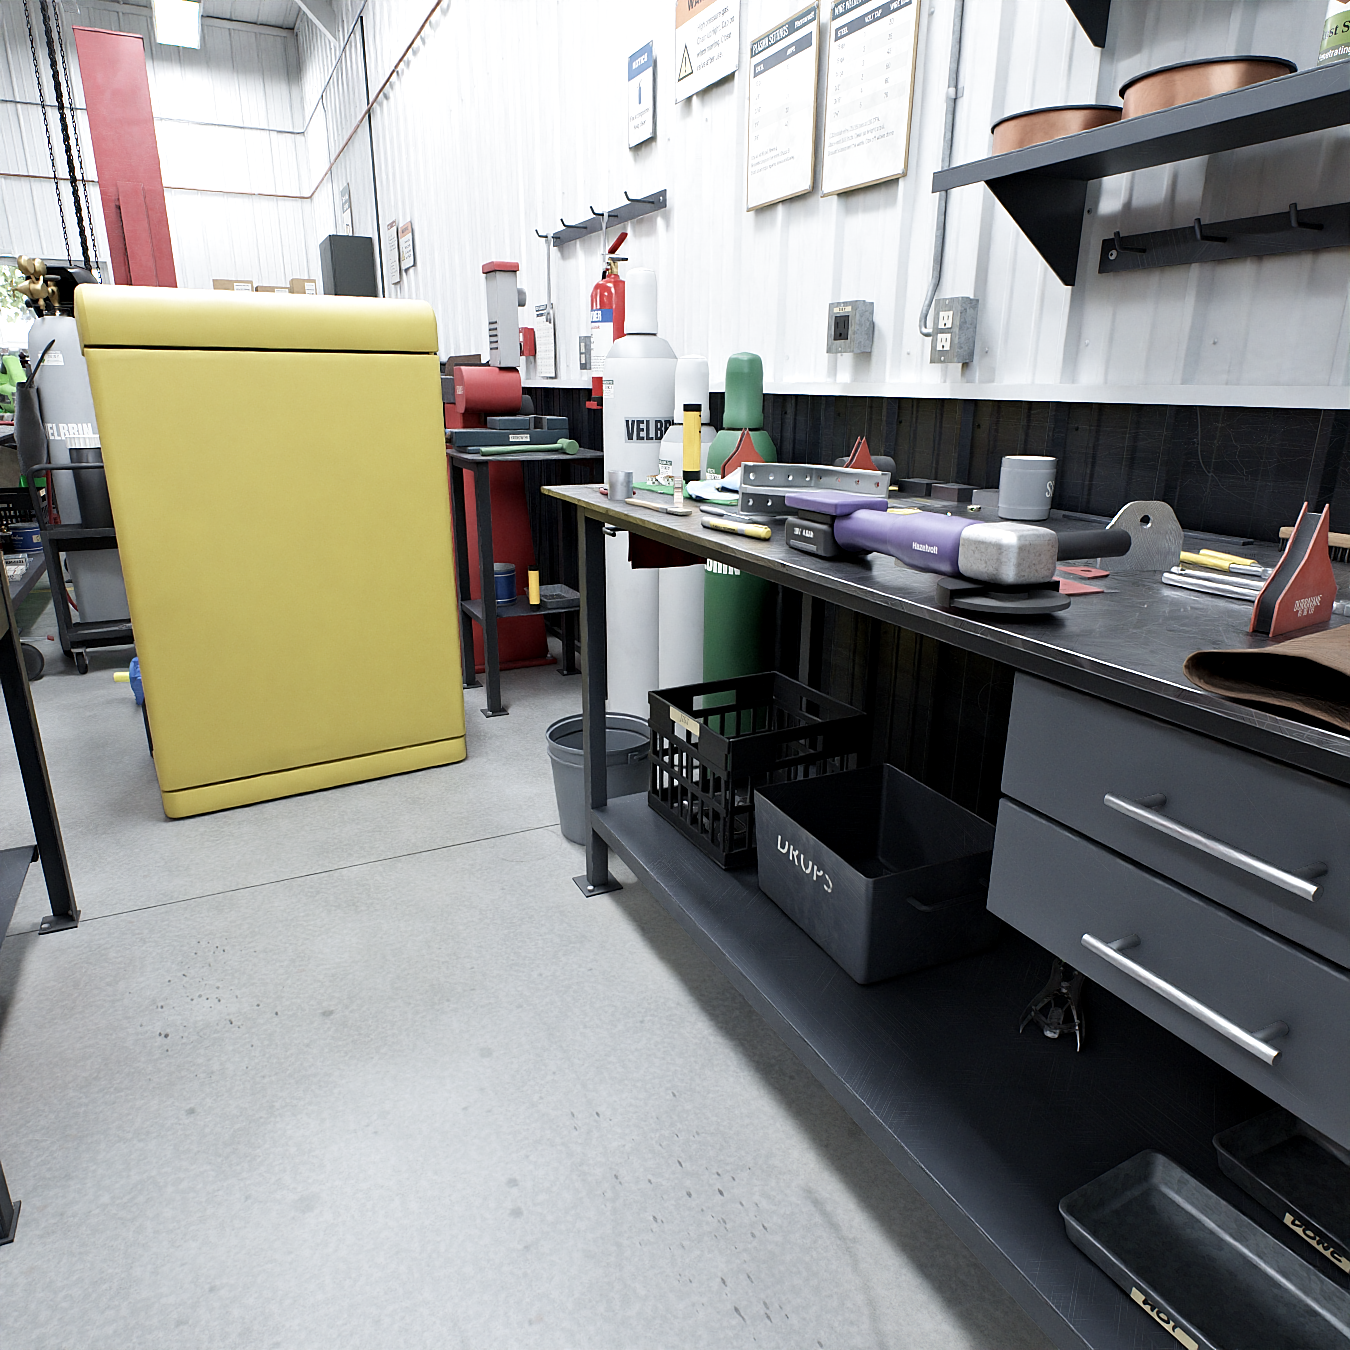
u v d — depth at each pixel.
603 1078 1.559
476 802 2.572
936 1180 1.113
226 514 2.328
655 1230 1.281
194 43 8.234
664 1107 1.497
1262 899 0.706
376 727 2.662
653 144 2.833
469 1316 1.161
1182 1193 1.080
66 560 5.252
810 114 2.103
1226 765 0.718
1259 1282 0.985
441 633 2.694
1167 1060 1.313
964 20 1.708
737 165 2.415
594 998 1.760
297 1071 1.570
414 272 5.887
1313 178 1.224
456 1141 1.428
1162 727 0.763
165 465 2.233
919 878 1.432
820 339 2.217
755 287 2.438
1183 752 0.749
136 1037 1.648
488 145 4.223
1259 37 1.261
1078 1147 1.162
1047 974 1.502
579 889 2.136
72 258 8.769
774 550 1.205
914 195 1.879
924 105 1.823
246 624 2.414
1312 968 0.678
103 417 2.148
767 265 2.371
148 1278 1.208
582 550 1.909
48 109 8.403
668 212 2.808
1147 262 1.419
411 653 2.663
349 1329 1.145
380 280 6.859
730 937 1.596
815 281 2.201
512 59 3.830
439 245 5.253
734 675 2.450
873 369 2.056
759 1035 1.664
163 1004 1.735
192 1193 1.334
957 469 1.846
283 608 2.452
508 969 1.845
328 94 7.876
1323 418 1.233
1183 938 0.771
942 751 2.017
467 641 3.482
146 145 4.892
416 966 1.852
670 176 2.768
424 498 2.574
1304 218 1.215
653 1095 1.522
